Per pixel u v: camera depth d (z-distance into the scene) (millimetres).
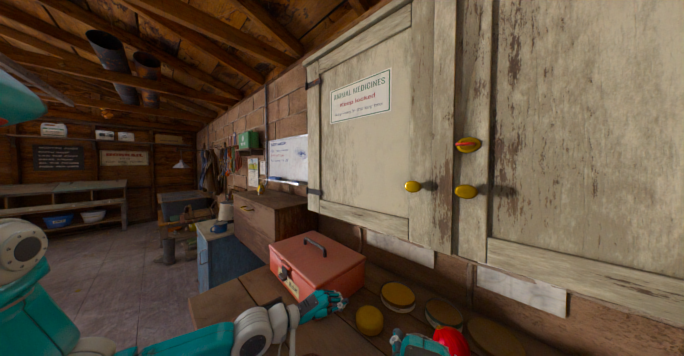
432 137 318
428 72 327
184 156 3575
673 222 179
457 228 301
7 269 151
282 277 558
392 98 384
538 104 240
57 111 2481
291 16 1028
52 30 1491
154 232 2684
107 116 2102
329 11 961
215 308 513
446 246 305
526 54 246
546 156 236
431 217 321
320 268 539
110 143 2891
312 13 988
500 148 267
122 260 1920
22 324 164
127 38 1396
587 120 213
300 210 892
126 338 1070
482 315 491
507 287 455
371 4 843
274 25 1056
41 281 1581
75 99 1917
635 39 191
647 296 186
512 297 449
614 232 202
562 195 227
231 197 1853
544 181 237
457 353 354
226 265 1202
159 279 1609
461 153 295
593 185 211
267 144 1377
